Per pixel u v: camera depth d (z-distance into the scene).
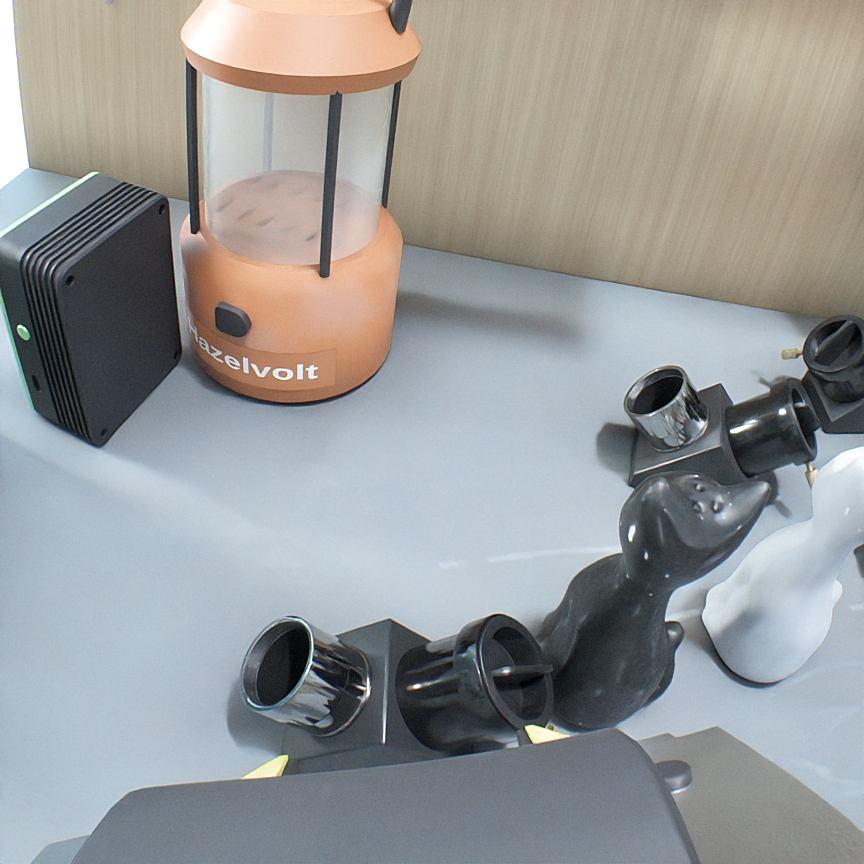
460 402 0.340
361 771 0.053
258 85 0.245
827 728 0.208
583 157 0.415
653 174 0.416
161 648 0.205
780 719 0.210
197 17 0.259
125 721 0.180
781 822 0.057
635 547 0.174
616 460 0.321
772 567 0.218
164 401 0.305
